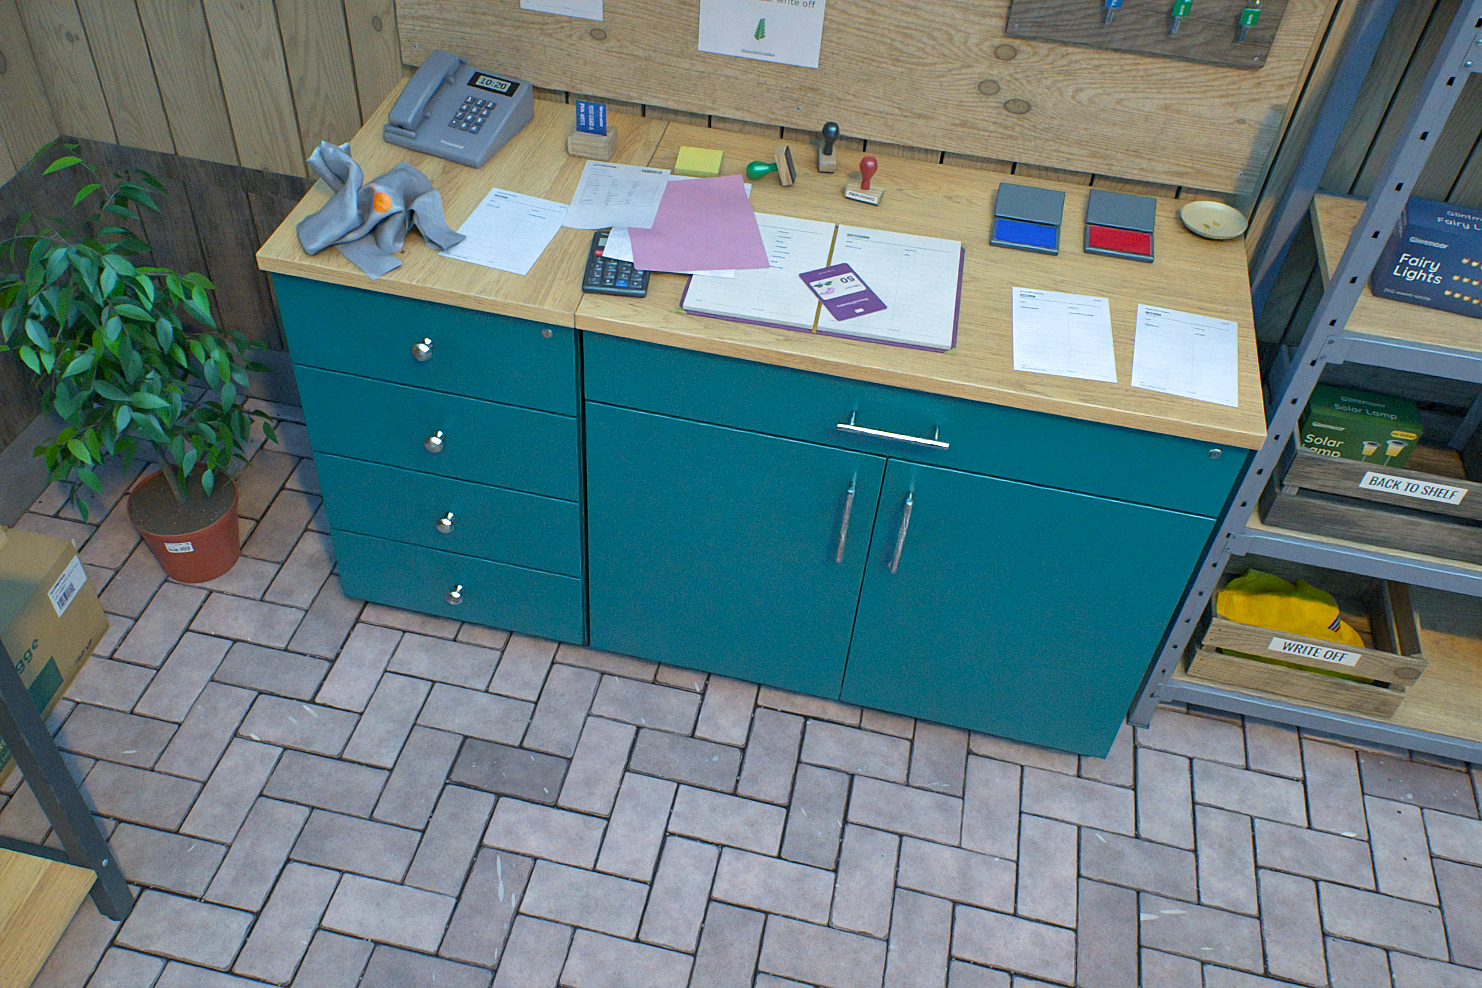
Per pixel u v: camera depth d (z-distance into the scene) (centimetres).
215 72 255.7
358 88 251.0
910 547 218.3
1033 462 199.9
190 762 244.1
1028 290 206.9
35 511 286.9
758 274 204.8
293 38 246.8
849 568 225.1
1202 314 204.6
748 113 233.6
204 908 224.1
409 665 262.2
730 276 203.9
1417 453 236.8
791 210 220.3
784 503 217.8
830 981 220.5
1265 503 222.9
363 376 220.0
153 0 247.9
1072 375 192.2
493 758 247.7
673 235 210.7
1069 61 214.9
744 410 205.6
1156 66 212.4
